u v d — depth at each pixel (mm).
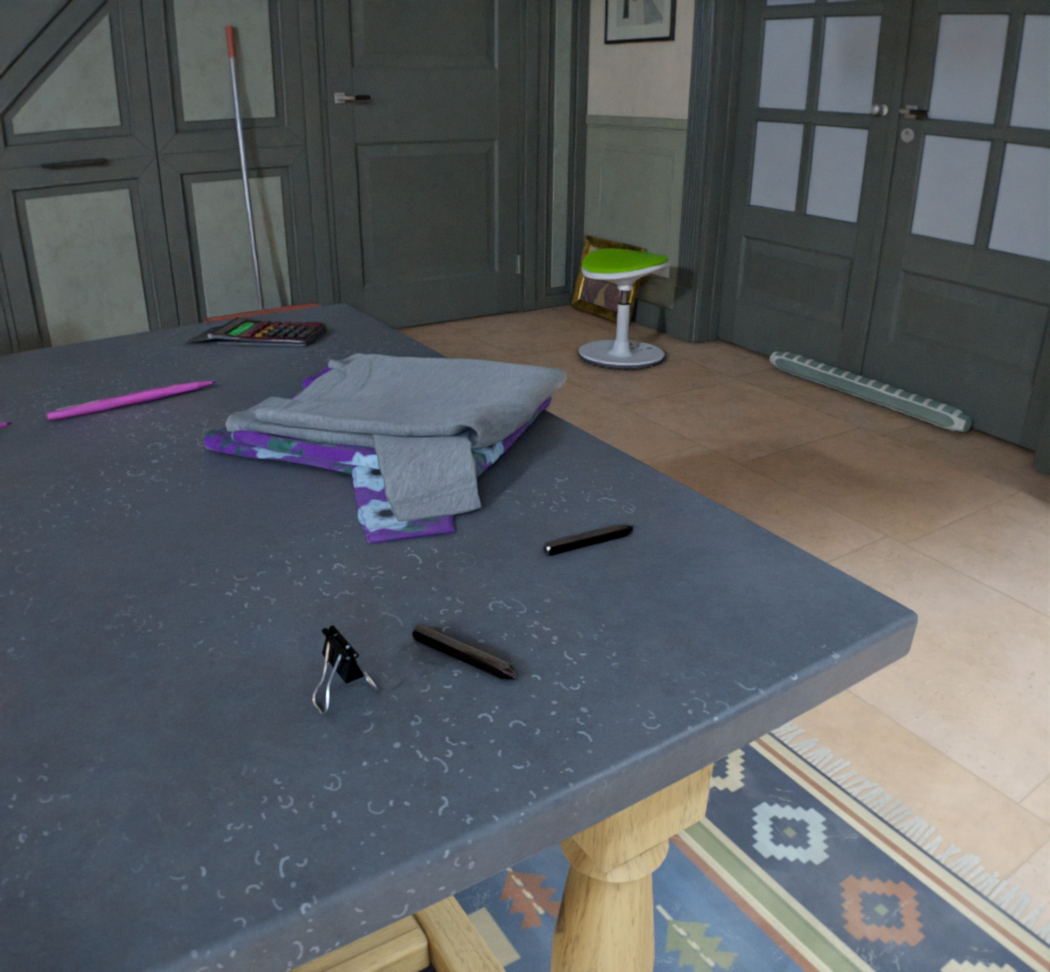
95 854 288
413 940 946
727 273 3663
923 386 2962
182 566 477
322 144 3402
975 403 2798
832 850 1215
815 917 1107
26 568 470
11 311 2995
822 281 3242
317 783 327
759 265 3499
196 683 381
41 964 245
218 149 3193
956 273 2744
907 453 2640
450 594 455
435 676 391
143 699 369
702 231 3580
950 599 1859
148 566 476
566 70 3889
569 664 400
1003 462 2586
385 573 474
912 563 2007
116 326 3238
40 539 502
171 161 3114
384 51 3399
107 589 452
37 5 2647
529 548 502
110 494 561
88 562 478
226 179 3268
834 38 2921
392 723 361
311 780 328
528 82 3794
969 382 2800
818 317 3310
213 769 331
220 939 260
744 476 2463
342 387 738
